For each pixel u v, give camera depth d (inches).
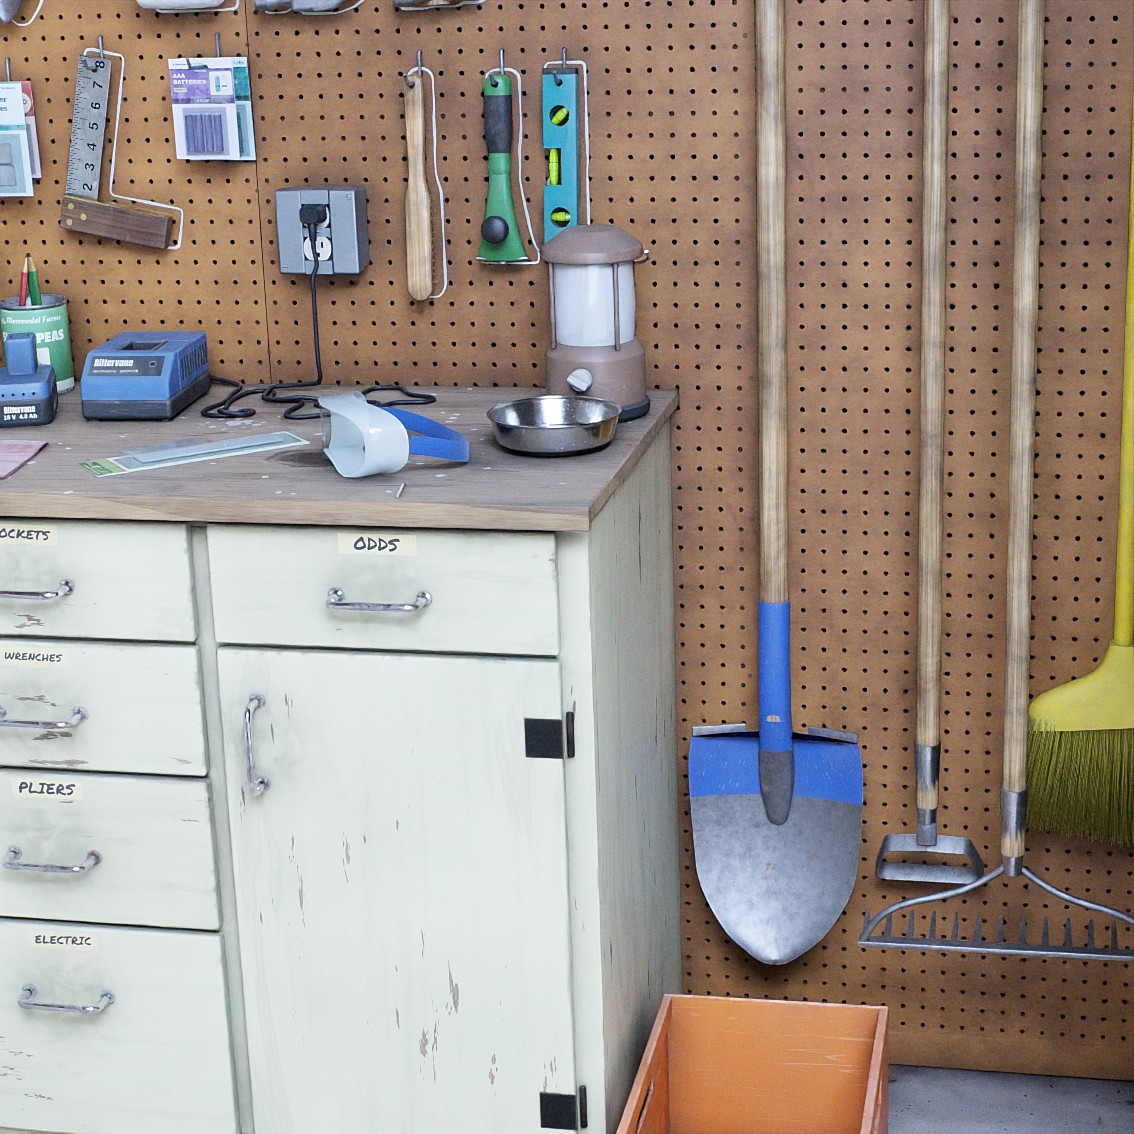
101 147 115.45
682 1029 112.94
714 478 114.91
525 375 115.44
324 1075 105.25
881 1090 106.85
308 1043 104.95
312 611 98.86
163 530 99.24
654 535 111.21
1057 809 111.94
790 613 116.07
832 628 115.83
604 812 101.31
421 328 115.87
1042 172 107.49
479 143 112.61
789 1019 111.69
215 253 117.00
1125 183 106.85
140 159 116.42
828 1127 112.94
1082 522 111.72
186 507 97.57
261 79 113.96
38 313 115.90
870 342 111.39
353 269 113.47
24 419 110.67
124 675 101.60
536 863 100.02
